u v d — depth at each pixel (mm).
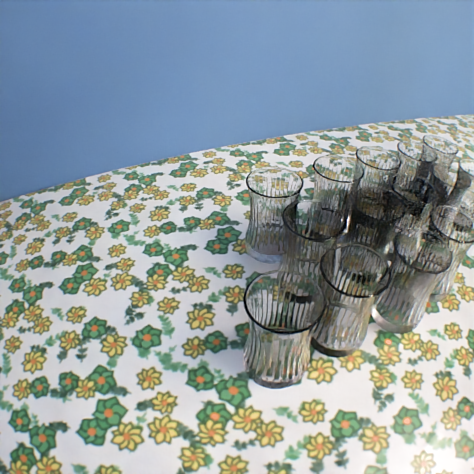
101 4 400
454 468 209
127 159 565
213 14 471
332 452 240
